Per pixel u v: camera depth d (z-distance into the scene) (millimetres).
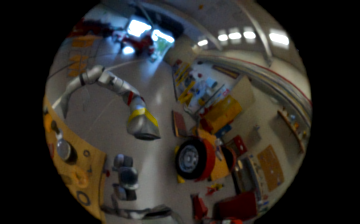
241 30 2314
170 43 22249
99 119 924
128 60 3347
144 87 2521
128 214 86
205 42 8429
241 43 3591
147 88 2601
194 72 10222
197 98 6004
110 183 471
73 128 462
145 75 3273
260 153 1688
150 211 135
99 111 996
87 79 133
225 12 1647
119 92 257
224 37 4588
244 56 3852
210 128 1815
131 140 1133
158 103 2401
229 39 4342
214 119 2534
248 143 2356
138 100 267
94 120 842
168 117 2233
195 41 10364
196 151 1084
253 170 1353
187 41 10571
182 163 1246
